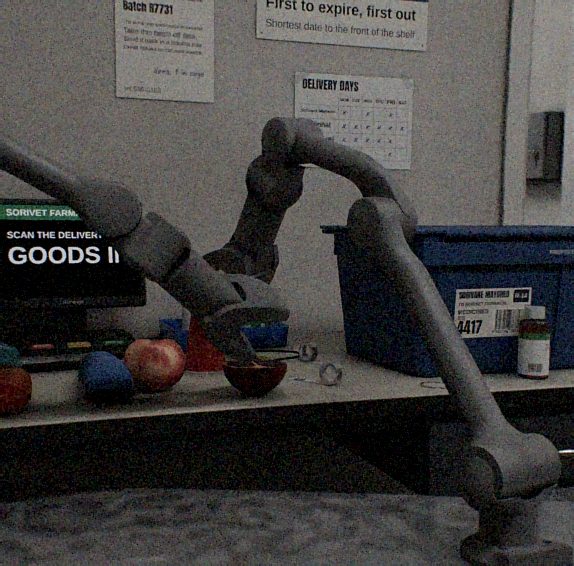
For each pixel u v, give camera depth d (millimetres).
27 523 1133
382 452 1537
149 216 1108
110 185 1064
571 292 1588
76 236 1746
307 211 2032
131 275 1776
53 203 1738
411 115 2100
